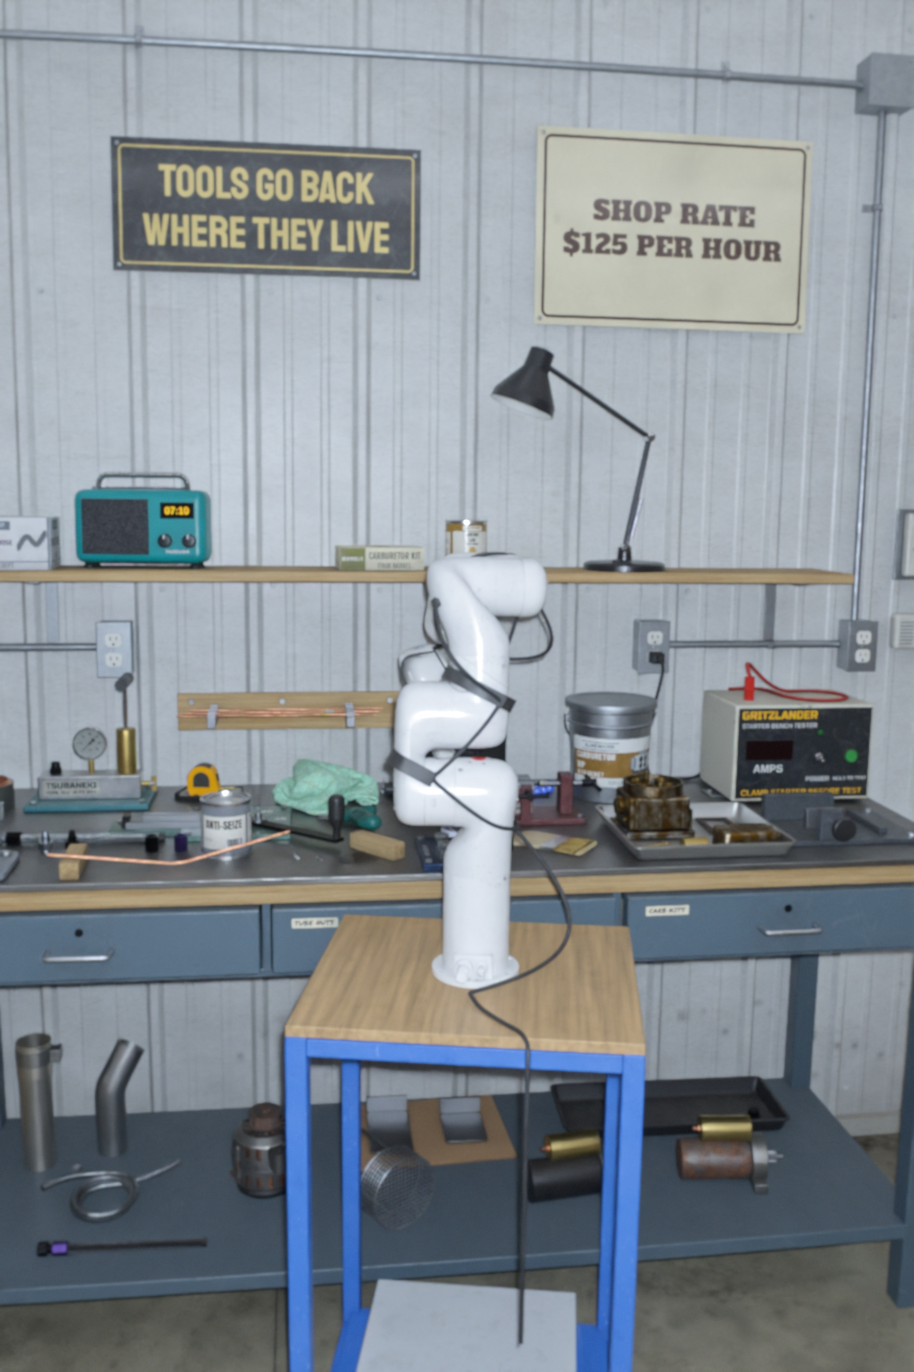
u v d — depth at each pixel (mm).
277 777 2567
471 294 2449
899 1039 2865
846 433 2620
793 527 2636
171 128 2341
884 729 2735
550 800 2432
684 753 2681
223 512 2468
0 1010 2521
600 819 2292
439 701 1620
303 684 2544
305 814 2302
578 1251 2135
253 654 2502
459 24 2384
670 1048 2787
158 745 2523
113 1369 2064
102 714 2498
